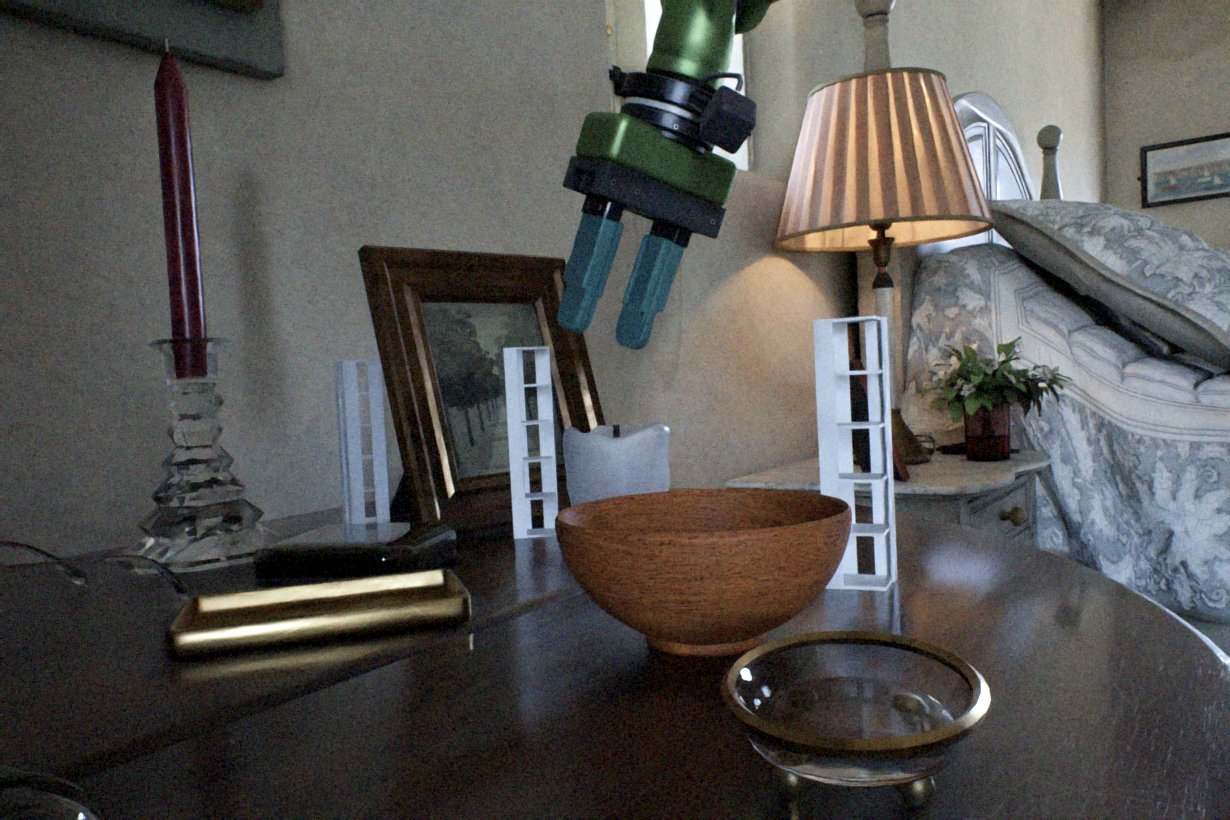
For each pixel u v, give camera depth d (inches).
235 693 14.17
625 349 53.75
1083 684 12.77
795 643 12.19
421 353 27.44
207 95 33.37
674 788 10.18
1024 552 21.14
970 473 57.50
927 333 76.75
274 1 34.29
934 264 78.40
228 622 18.05
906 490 53.32
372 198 39.15
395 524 23.65
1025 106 137.20
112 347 30.48
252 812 10.20
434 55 42.24
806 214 62.12
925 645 11.70
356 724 12.58
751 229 66.81
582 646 15.56
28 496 28.44
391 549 20.85
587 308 23.71
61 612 20.38
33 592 22.72
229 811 10.26
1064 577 18.69
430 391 27.25
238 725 12.82
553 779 10.56
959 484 52.91
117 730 12.95
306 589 19.20
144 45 31.05
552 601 19.34
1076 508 68.07
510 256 30.54
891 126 60.07
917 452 64.40
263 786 10.83
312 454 36.44
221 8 32.61
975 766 10.39
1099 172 188.14
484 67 44.85
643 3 80.71
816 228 61.02
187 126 25.52
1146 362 73.46
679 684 13.46
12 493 28.10
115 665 16.08
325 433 36.95
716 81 23.35
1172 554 64.68
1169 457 65.35
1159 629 15.09
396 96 40.37
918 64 98.03
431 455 26.72
